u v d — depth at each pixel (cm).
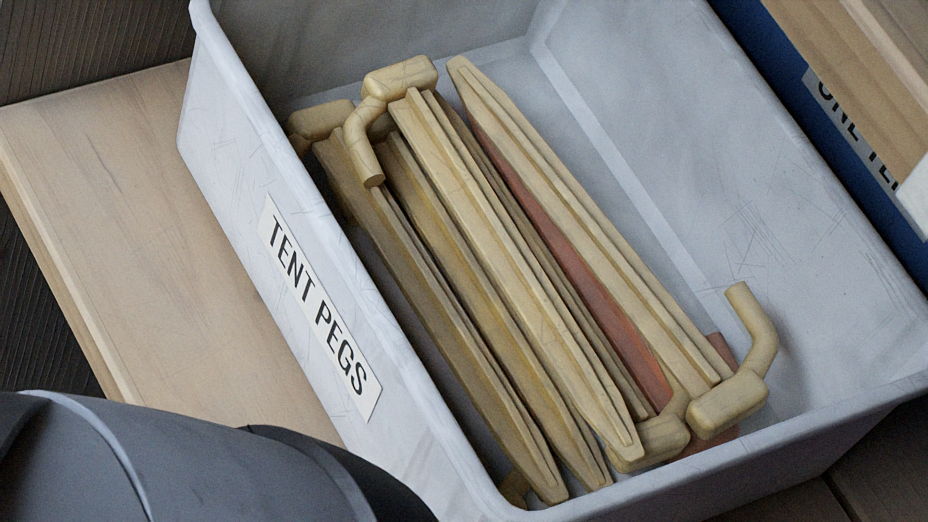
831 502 81.7
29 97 86.7
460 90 85.6
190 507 42.9
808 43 40.3
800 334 81.5
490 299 82.3
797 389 82.4
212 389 80.2
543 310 78.9
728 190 83.1
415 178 84.9
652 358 81.9
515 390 81.9
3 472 40.9
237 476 44.6
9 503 40.2
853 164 89.1
